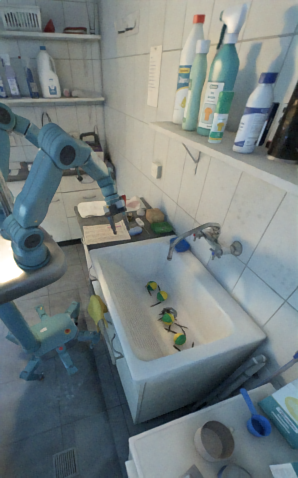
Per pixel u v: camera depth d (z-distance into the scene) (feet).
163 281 4.575
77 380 5.122
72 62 6.108
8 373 5.230
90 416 4.591
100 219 4.756
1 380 5.112
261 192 2.337
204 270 3.560
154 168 4.371
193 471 1.841
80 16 5.576
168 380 2.672
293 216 2.073
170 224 4.494
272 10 1.847
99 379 5.142
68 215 7.896
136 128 5.010
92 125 7.287
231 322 2.845
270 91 1.555
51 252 3.185
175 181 3.930
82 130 7.298
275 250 2.335
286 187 1.397
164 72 3.499
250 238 2.617
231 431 1.876
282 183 1.416
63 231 8.286
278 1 1.791
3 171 3.085
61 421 4.522
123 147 6.131
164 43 3.332
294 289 2.232
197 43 2.091
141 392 2.691
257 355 2.792
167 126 2.717
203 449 1.790
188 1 2.696
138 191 5.801
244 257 2.776
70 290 7.214
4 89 5.810
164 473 1.836
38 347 4.712
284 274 2.299
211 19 2.444
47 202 2.344
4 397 4.846
